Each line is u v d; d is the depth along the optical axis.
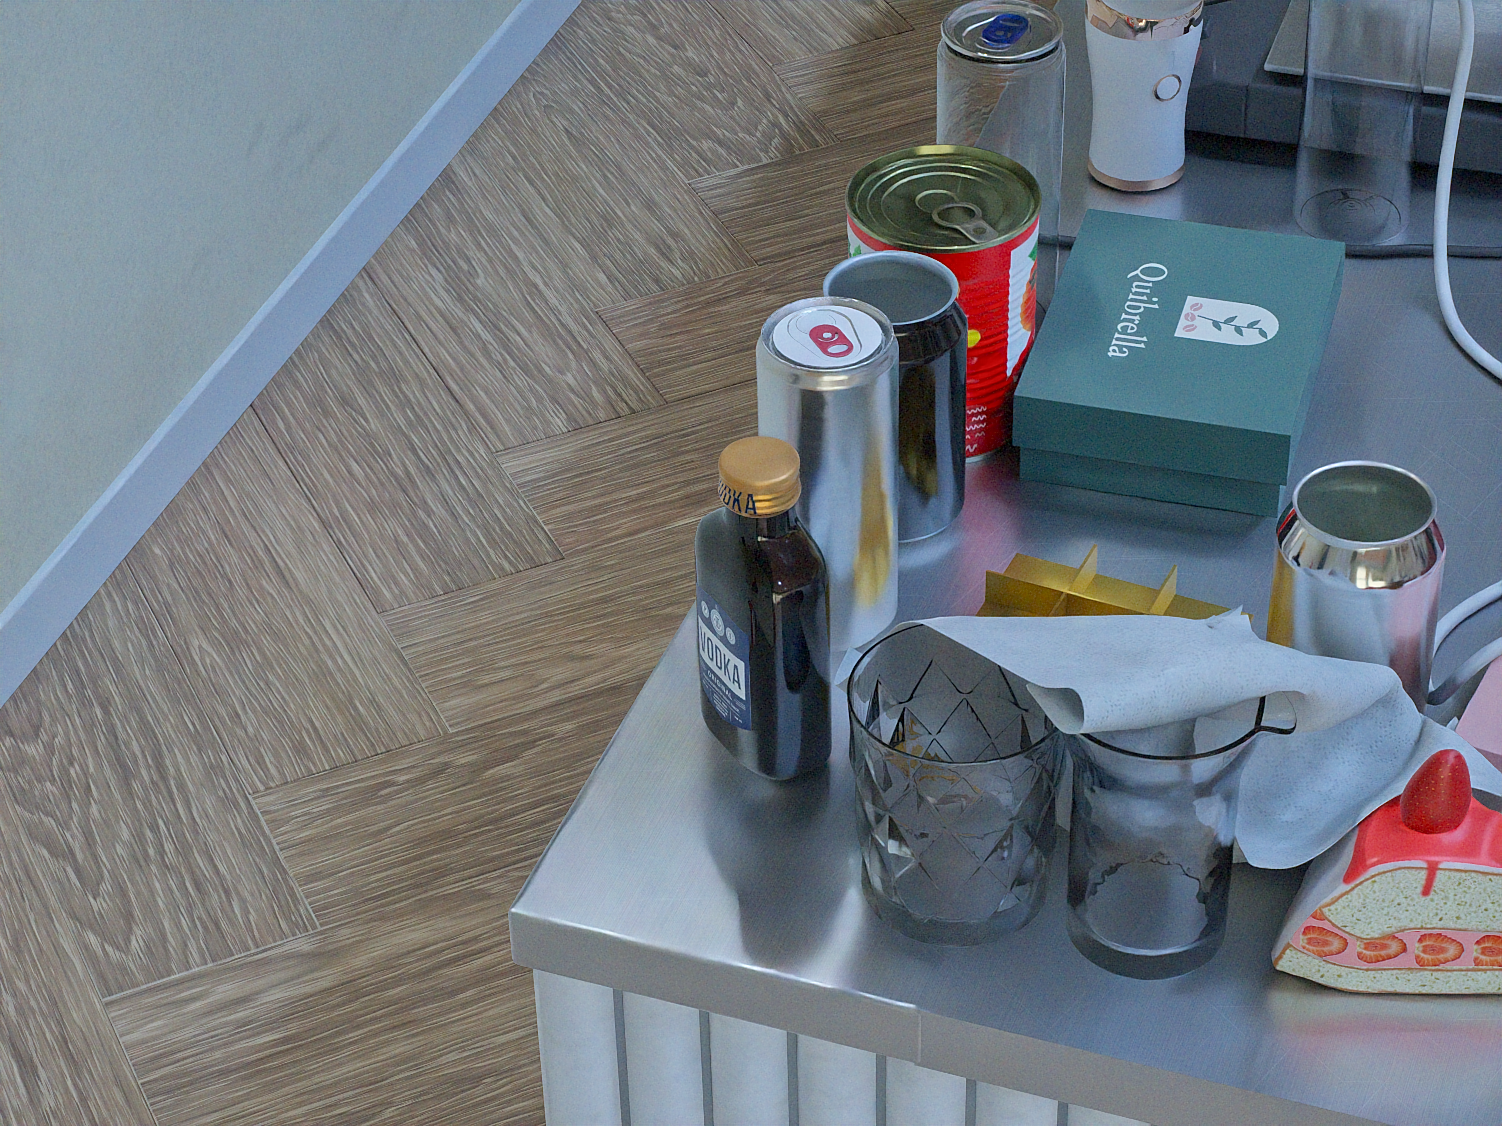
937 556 1.514
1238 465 1.515
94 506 2.948
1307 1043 1.279
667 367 3.216
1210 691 1.245
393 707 2.839
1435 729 1.336
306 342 3.262
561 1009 1.380
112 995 2.585
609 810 1.388
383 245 3.392
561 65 3.661
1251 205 1.733
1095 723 1.221
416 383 3.204
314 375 3.218
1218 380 1.531
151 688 2.865
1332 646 1.354
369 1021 2.557
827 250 3.367
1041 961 1.315
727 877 1.356
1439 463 1.559
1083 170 1.763
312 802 2.750
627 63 3.662
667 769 1.407
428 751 2.795
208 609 2.947
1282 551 1.353
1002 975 1.310
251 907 2.656
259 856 2.701
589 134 3.549
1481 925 1.275
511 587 2.961
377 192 3.356
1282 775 1.345
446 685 2.860
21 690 2.867
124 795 2.761
